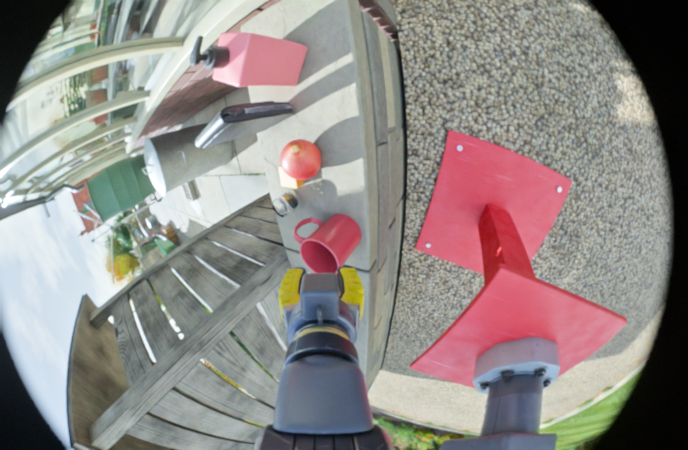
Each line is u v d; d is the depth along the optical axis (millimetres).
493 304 196
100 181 1025
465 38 358
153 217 5055
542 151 396
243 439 467
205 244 758
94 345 295
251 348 502
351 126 296
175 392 279
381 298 771
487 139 501
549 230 478
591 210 324
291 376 76
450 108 521
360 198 356
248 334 488
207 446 320
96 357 270
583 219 360
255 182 1370
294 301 156
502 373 176
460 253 739
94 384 184
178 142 955
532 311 164
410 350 1279
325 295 110
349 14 194
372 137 327
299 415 56
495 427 120
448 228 722
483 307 206
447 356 288
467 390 1205
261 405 557
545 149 386
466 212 652
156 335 365
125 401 173
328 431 51
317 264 383
